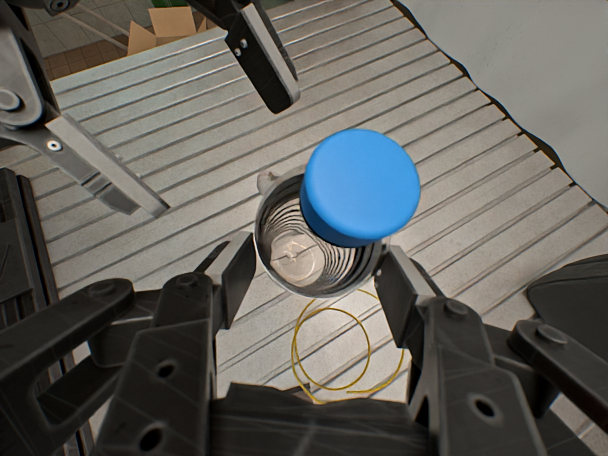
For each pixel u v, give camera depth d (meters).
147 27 1.616
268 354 0.372
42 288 0.379
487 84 0.543
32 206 0.430
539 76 0.468
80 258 0.412
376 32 0.611
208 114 0.516
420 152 0.499
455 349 0.050
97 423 0.340
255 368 0.366
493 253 0.434
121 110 0.513
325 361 0.371
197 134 0.507
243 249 0.087
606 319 0.310
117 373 0.060
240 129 0.506
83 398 0.054
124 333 0.058
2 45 0.060
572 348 0.053
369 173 0.051
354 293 0.405
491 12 0.489
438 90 0.554
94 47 1.545
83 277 0.405
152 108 0.517
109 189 0.079
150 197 0.082
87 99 0.521
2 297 0.346
